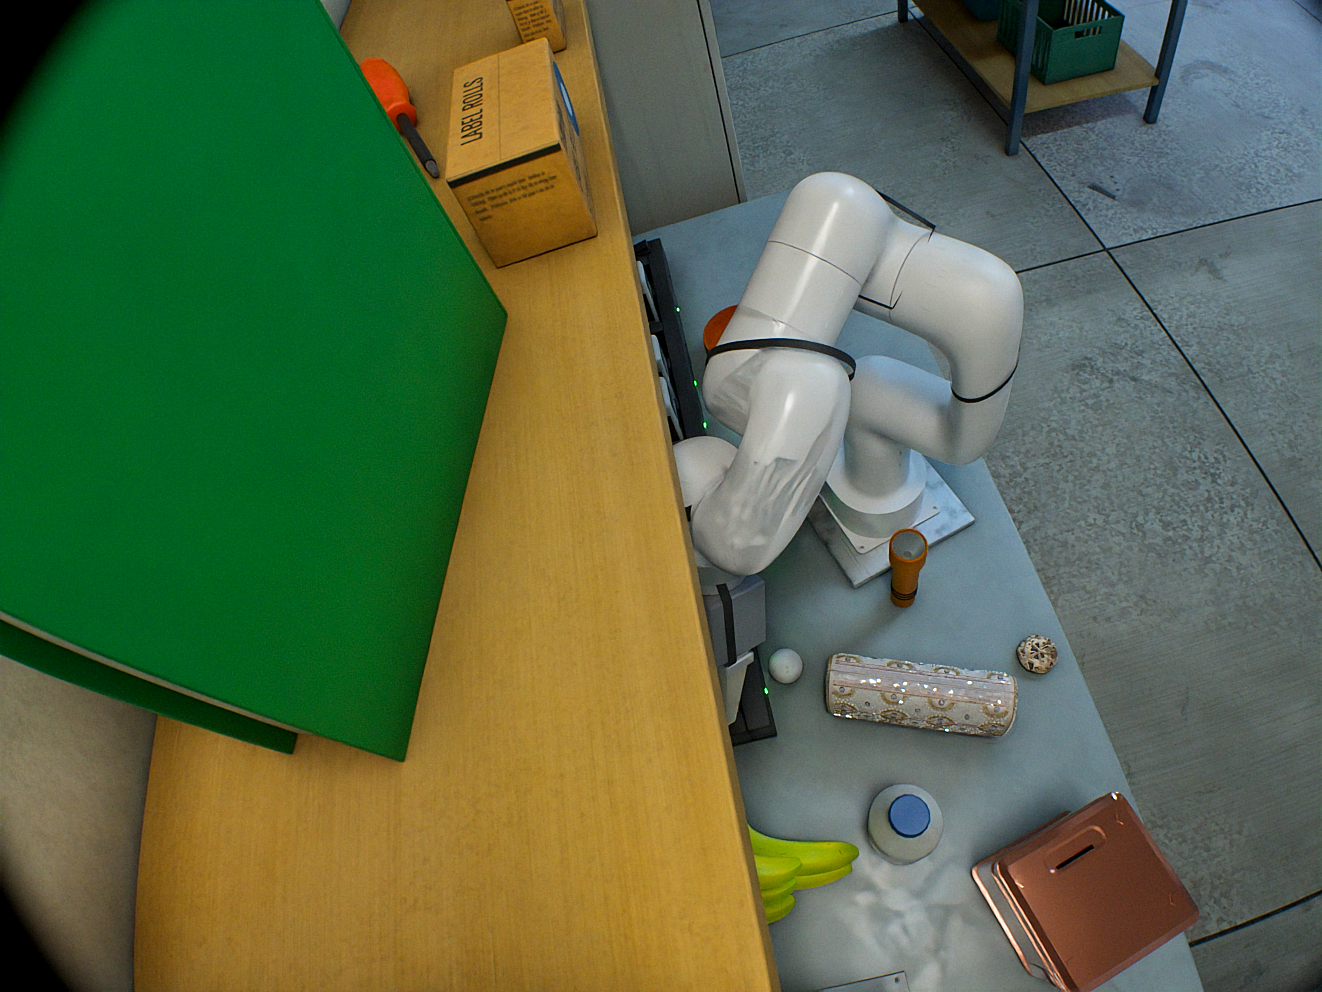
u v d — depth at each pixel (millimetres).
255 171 208
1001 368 560
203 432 188
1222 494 1764
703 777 244
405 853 252
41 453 141
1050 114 2645
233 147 199
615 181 429
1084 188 2407
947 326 525
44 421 142
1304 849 1332
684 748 250
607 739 258
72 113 144
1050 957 534
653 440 322
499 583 301
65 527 146
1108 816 573
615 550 297
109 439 159
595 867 236
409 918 239
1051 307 2178
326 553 236
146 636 166
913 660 859
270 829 267
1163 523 1765
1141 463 1859
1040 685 812
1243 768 1447
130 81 160
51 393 144
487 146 360
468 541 316
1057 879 559
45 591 140
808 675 878
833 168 2728
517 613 292
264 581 208
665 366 1035
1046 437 1960
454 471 321
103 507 156
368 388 264
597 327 366
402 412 284
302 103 229
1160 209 2288
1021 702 808
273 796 274
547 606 291
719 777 243
